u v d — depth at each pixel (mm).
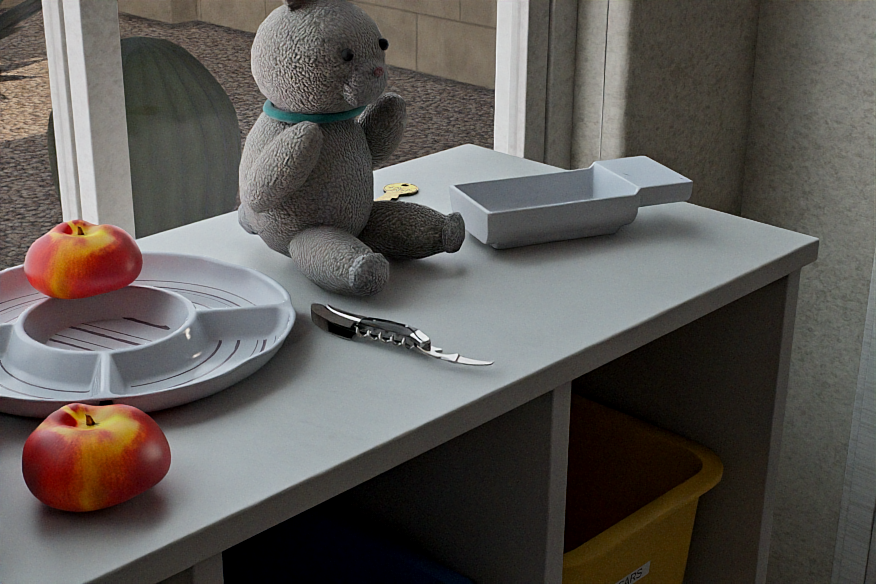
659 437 1126
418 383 801
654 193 1023
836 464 1707
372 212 969
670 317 908
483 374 813
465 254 993
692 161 1596
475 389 794
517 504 899
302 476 702
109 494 652
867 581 1705
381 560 975
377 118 958
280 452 725
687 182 1030
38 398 736
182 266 934
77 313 871
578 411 1179
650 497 1143
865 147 1567
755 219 1693
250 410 768
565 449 876
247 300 901
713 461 1091
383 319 853
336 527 1002
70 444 656
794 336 1699
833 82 1573
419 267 969
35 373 796
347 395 786
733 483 1115
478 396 786
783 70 1613
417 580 953
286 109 913
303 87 889
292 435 742
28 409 742
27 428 747
